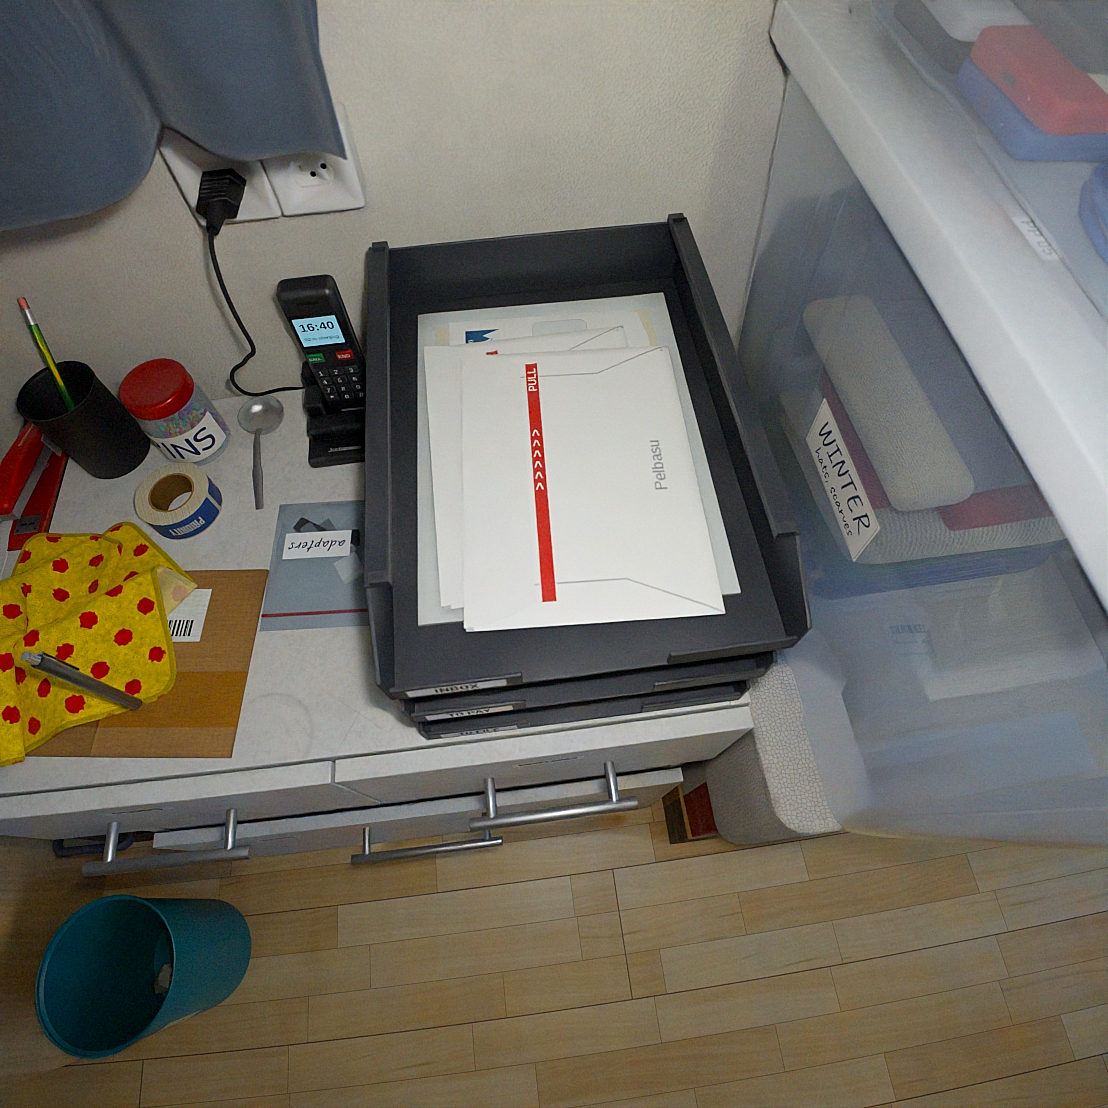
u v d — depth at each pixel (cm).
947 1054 98.4
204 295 57.6
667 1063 98.9
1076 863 110.8
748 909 109.0
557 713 50.9
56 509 61.3
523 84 45.4
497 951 106.6
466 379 47.8
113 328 59.3
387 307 45.3
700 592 39.9
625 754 54.9
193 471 59.4
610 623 40.5
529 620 39.1
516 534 41.7
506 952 106.6
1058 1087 95.6
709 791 81.3
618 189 53.8
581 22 42.3
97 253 52.3
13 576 53.6
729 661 46.0
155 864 53.5
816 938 106.7
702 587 40.1
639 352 49.2
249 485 62.2
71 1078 98.0
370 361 43.3
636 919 108.6
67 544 59.1
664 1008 102.5
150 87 29.0
